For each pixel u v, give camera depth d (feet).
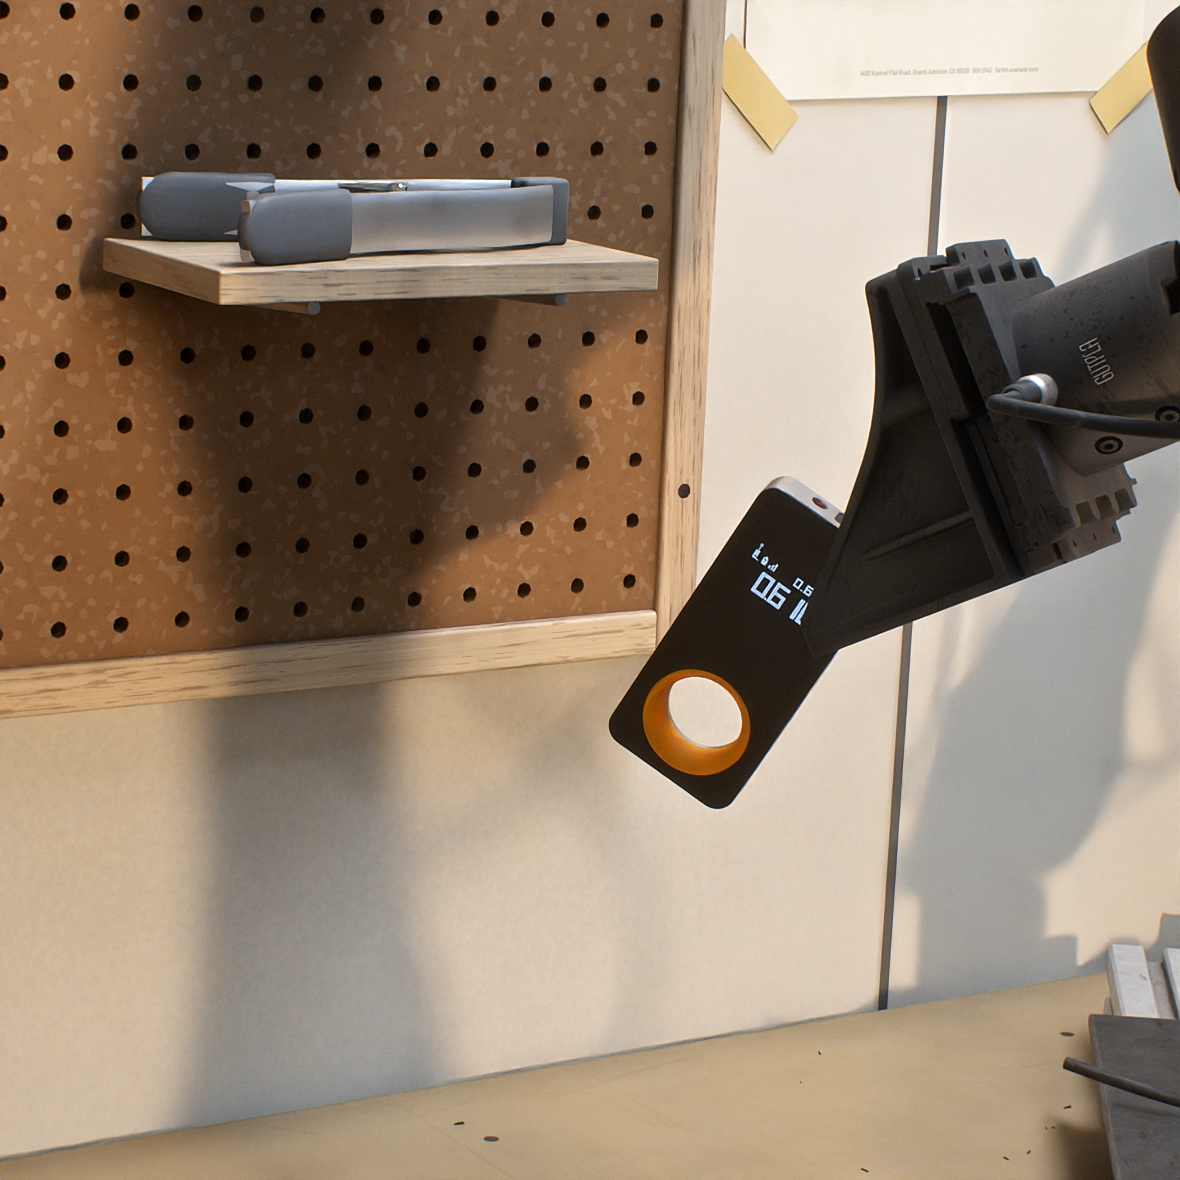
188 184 4.139
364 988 4.702
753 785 4.991
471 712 4.707
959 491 3.452
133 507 4.280
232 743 4.517
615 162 4.557
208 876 4.537
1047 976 5.373
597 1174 4.461
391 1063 4.750
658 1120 4.662
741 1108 4.721
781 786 5.019
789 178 4.815
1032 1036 5.069
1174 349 3.307
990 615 5.167
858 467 4.980
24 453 4.187
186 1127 4.594
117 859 4.460
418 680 4.651
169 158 4.213
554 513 4.614
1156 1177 4.089
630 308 4.615
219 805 4.525
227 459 4.336
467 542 4.550
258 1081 4.640
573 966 4.883
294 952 4.631
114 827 4.448
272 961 4.615
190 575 4.341
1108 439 3.372
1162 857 5.455
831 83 4.815
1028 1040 5.051
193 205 4.145
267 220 3.933
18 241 4.129
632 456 4.749
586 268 4.156
